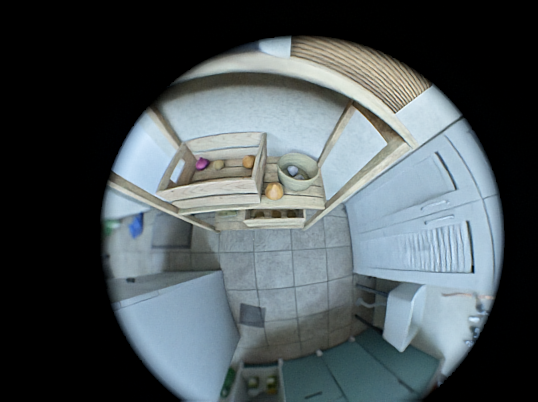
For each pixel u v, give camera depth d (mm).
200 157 246
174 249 509
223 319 453
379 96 55
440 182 198
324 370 440
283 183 364
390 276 504
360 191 743
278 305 693
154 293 118
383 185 530
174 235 519
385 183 505
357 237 832
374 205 629
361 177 213
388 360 357
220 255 638
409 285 504
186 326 188
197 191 201
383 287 871
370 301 927
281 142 345
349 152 399
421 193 306
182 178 222
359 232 805
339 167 520
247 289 655
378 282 948
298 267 784
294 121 251
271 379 401
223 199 279
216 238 647
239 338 531
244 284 656
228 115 171
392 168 426
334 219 938
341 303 829
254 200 325
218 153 288
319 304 776
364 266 754
